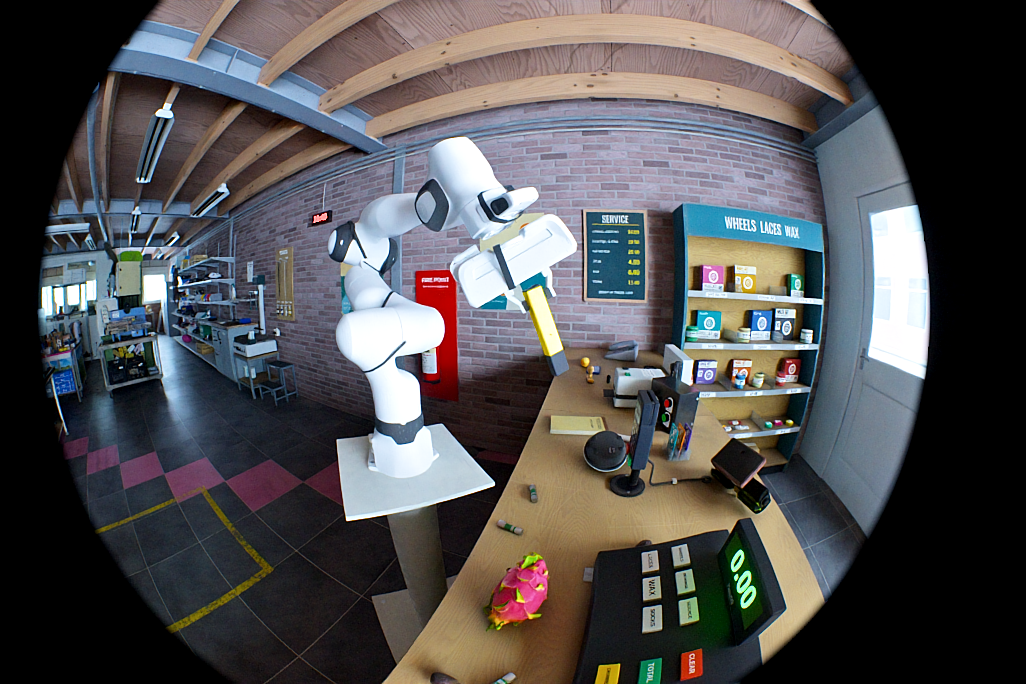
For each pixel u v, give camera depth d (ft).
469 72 5.436
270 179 9.281
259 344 10.080
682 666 0.279
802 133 3.593
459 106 6.257
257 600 1.973
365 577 3.256
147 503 2.316
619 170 5.969
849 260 2.968
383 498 1.716
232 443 6.203
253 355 9.766
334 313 9.416
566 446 2.566
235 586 2.000
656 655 0.405
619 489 1.808
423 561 2.105
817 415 3.943
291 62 3.368
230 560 2.479
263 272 11.120
